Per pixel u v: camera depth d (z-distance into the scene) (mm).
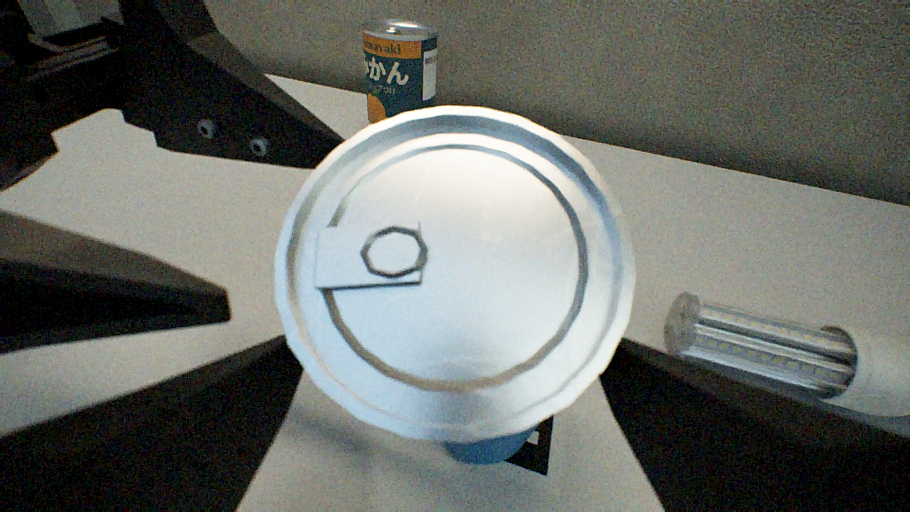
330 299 91
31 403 202
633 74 486
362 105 554
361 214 101
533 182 104
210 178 378
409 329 89
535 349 86
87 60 116
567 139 516
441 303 91
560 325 88
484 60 535
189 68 122
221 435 71
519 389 83
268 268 290
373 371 85
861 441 50
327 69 622
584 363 85
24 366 217
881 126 436
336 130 484
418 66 409
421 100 434
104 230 309
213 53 120
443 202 102
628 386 87
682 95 482
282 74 656
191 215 332
